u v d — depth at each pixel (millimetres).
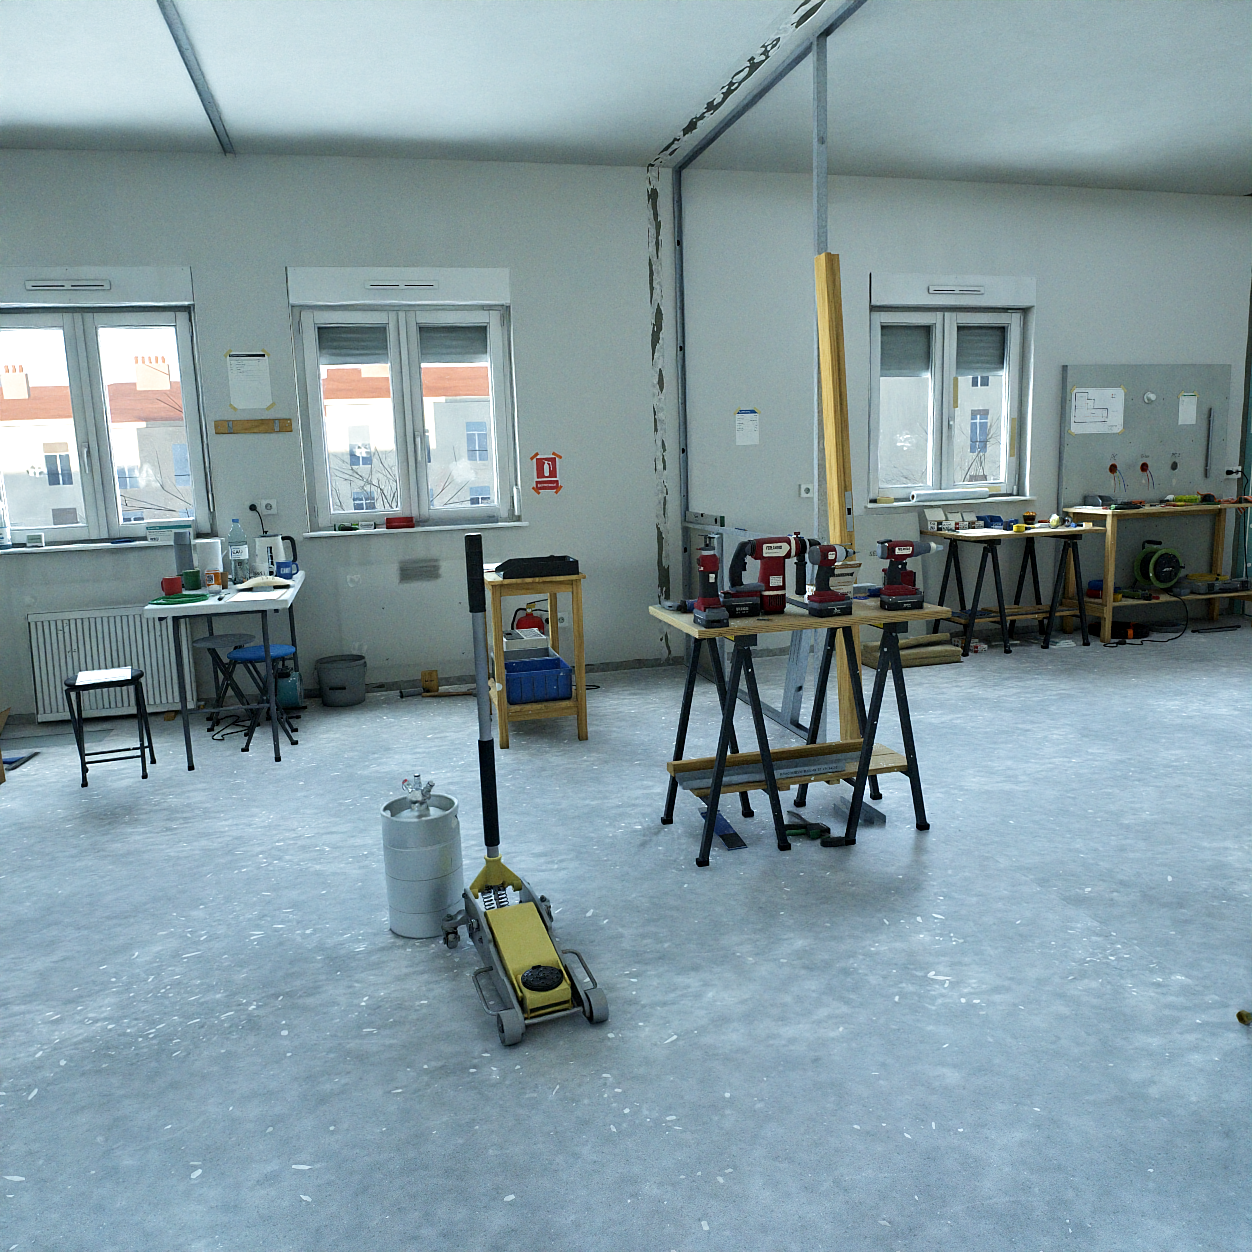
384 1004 2336
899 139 5122
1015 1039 2101
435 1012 2294
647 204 5515
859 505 6153
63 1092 2028
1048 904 2716
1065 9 3610
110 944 2676
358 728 4828
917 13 3620
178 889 3021
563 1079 2027
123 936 2721
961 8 3586
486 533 5594
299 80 4048
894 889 2850
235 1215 1676
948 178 5900
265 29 3557
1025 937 2539
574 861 3137
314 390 5312
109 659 5106
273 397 5189
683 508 5861
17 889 3054
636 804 3633
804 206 5744
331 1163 1799
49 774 4243
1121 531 6606
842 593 3044
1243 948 2432
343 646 5498
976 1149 1773
